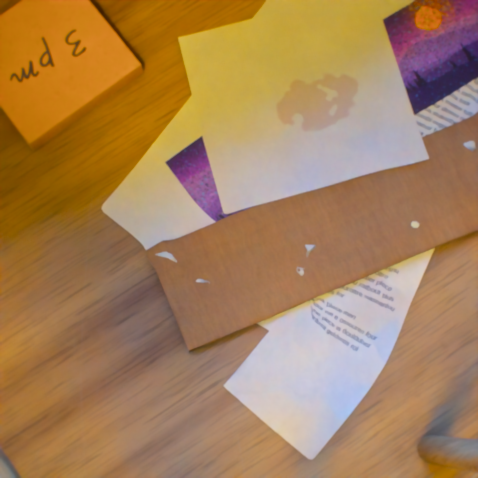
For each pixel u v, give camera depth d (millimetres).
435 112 685
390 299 654
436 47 697
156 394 645
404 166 673
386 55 696
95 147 689
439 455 578
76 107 686
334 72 695
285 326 652
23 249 672
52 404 646
